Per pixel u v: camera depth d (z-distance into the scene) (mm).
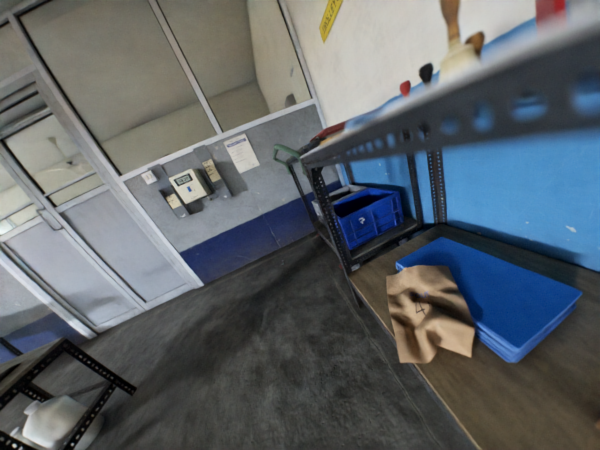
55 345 644
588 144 320
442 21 465
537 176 429
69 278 1386
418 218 945
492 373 318
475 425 269
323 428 482
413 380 503
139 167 1298
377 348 625
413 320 467
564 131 60
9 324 1321
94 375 1052
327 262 1244
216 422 591
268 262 1603
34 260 1277
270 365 720
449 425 393
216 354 875
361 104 984
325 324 801
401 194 1014
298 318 893
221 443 529
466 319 375
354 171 1450
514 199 503
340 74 1032
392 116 142
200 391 721
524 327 316
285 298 1070
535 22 310
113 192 1295
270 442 493
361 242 954
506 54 66
